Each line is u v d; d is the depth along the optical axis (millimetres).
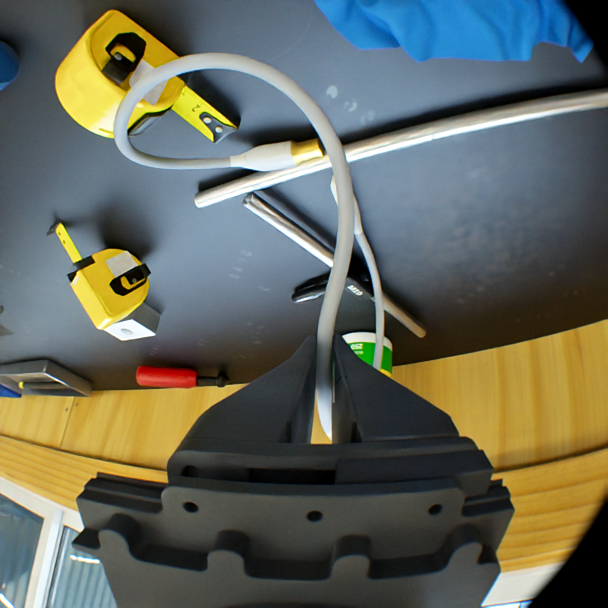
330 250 259
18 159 254
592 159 142
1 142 242
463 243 234
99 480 74
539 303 261
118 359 549
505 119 144
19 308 477
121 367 576
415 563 50
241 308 364
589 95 110
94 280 298
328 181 223
